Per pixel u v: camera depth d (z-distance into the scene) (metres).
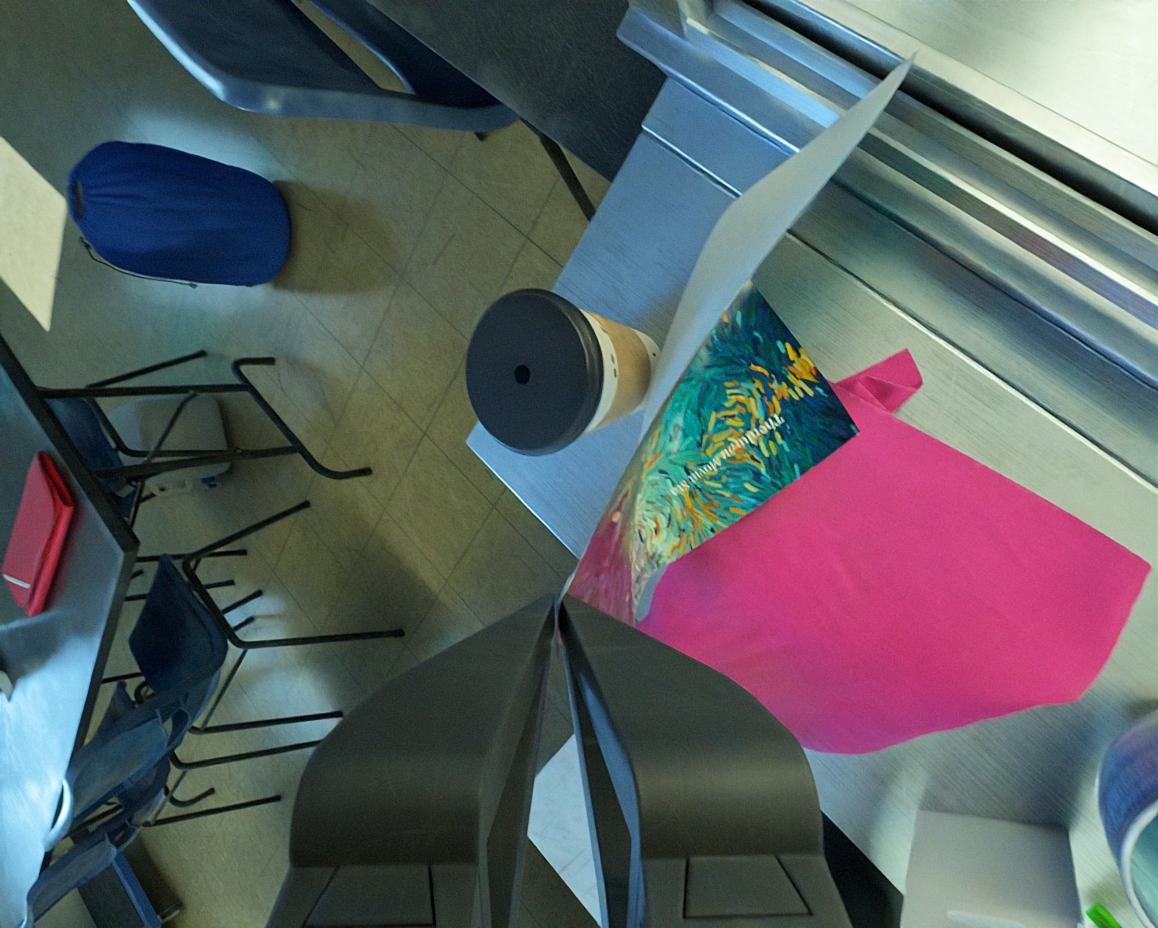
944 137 0.279
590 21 0.540
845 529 0.341
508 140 1.464
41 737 1.610
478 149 1.512
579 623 0.117
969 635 0.311
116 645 3.094
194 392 1.748
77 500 1.262
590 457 0.434
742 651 0.374
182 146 2.152
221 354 2.222
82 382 2.842
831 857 0.507
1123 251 0.257
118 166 1.551
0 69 2.790
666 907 0.061
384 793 0.065
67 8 2.410
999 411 0.306
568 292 0.423
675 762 0.068
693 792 0.066
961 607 0.315
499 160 1.485
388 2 0.652
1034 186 0.264
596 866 0.100
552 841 0.703
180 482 2.515
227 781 2.698
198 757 2.809
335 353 1.900
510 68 0.588
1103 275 0.248
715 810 0.066
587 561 0.148
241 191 1.760
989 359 0.305
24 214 2.890
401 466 1.824
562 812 0.688
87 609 1.322
